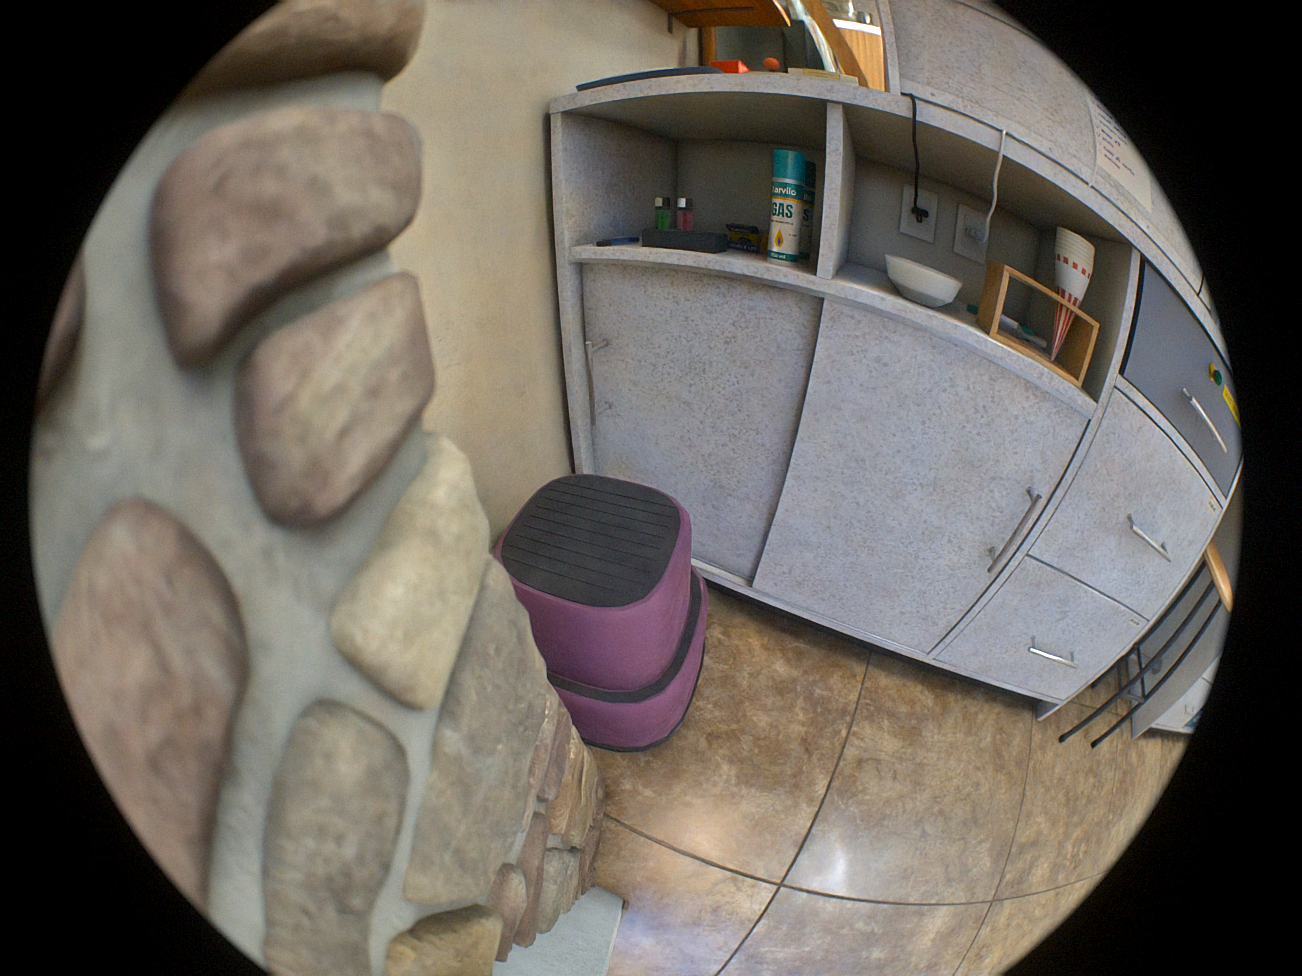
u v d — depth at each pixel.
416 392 0.091
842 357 0.467
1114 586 0.292
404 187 0.063
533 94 0.374
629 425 0.769
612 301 0.624
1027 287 0.439
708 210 0.755
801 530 0.667
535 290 0.601
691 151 0.671
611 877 0.461
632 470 0.835
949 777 0.507
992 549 0.459
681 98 0.345
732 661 0.817
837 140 0.287
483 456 0.644
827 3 0.694
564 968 0.112
